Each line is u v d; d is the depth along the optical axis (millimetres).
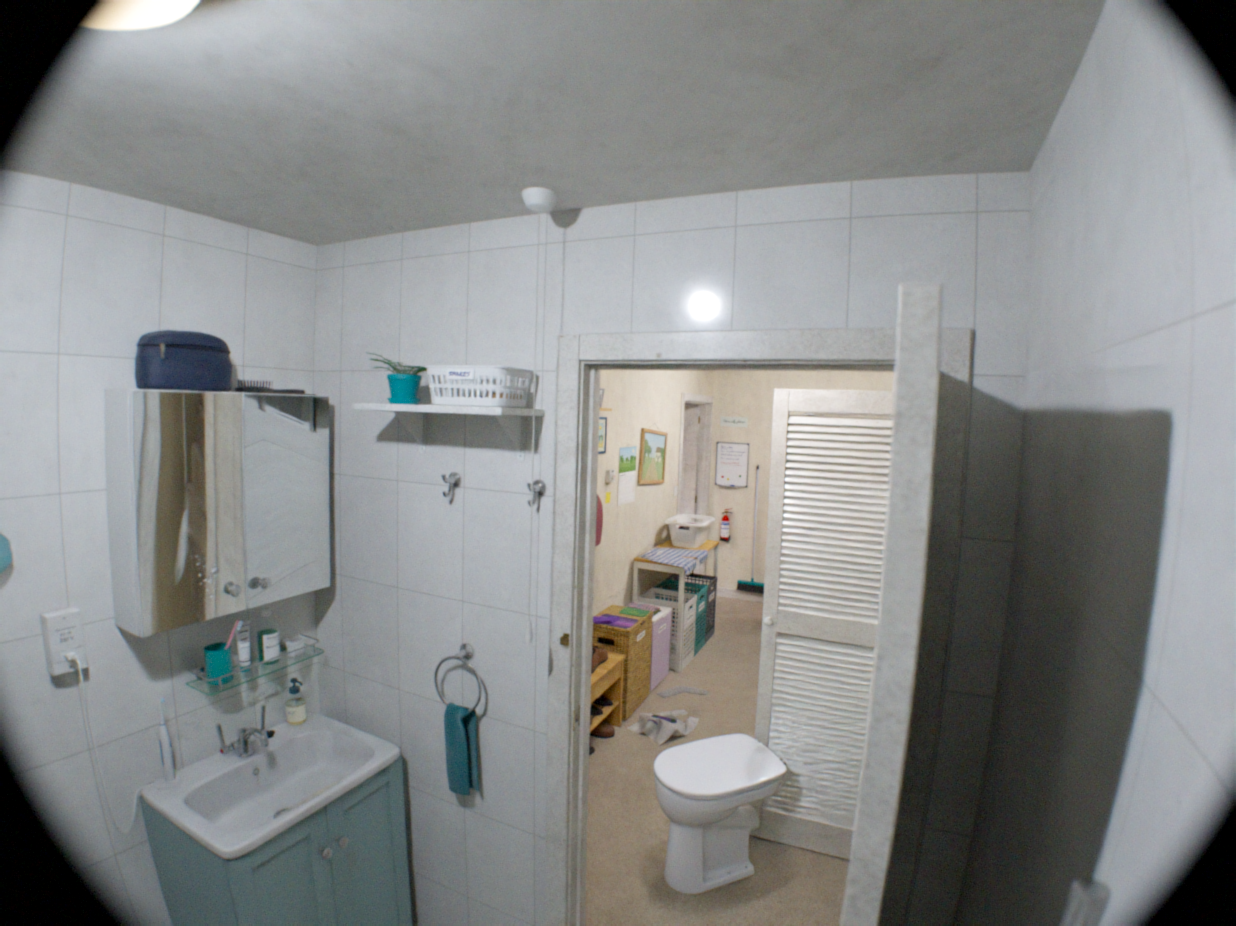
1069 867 593
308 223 1646
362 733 1827
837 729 2434
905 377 503
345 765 1795
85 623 1316
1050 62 738
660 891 2245
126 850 1360
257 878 1314
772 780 2243
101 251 1305
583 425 1544
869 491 2344
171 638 1525
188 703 1567
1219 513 393
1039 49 713
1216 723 353
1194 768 371
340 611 1927
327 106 968
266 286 1742
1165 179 490
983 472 1174
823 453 2401
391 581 1825
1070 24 646
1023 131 949
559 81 900
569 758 1592
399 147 1147
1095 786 570
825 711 2441
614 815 2722
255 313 1717
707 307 1387
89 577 1327
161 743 1429
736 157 1163
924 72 811
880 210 1227
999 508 1165
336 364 1879
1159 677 464
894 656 515
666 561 4344
